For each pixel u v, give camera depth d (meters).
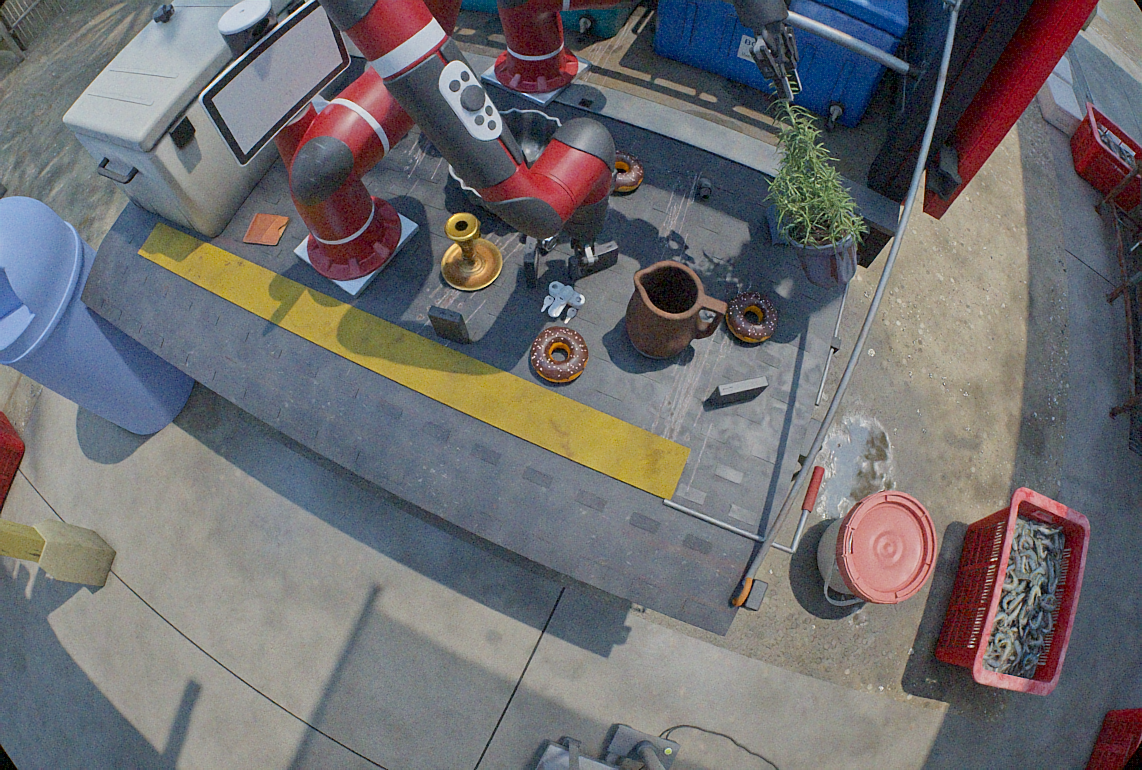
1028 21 0.729
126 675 1.478
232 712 1.474
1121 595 1.545
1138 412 1.701
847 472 1.773
